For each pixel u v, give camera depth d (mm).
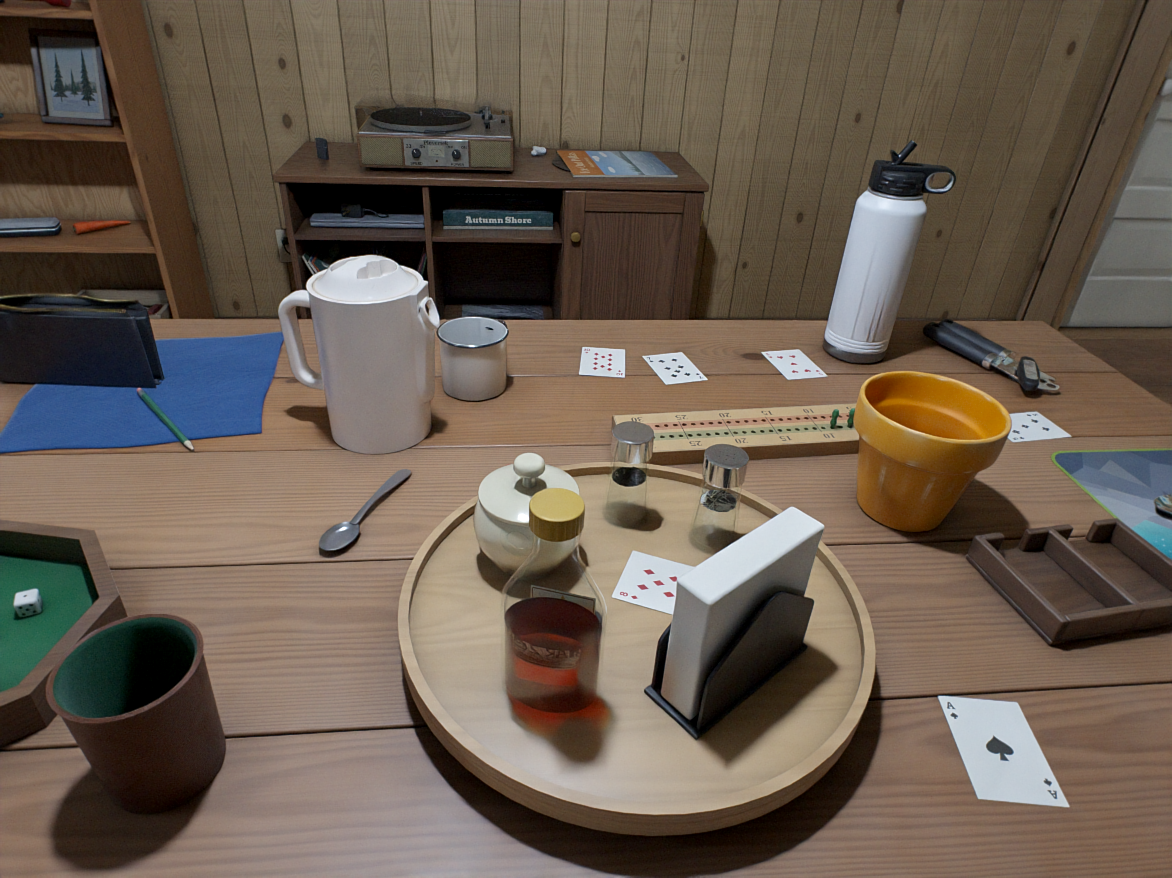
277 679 585
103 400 918
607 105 2459
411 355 811
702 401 991
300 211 2222
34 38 2085
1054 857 495
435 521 756
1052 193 2784
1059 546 732
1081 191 2755
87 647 479
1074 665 636
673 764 498
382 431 835
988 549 714
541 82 2401
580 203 2162
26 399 907
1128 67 2534
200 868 463
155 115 2237
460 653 568
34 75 2219
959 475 717
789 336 1179
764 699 546
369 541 725
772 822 506
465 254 2641
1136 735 579
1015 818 517
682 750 507
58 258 2507
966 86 2545
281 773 519
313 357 1042
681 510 730
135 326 898
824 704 545
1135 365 2935
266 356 1034
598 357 1084
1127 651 653
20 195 2391
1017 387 1069
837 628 608
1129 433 974
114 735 441
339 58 2306
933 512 754
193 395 938
